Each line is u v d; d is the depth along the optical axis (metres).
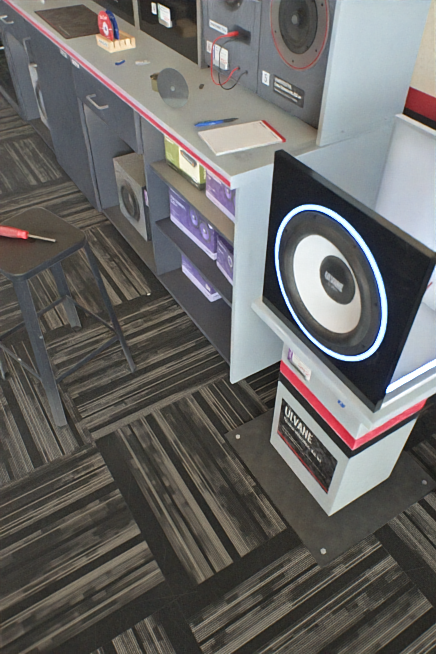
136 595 1.473
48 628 1.414
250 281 1.677
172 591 1.481
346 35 1.278
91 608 1.449
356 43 1.310
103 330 2.213
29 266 1.485
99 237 2.686
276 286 1.269
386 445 1.486
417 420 1.892
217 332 2.066
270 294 1.310
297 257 1.150
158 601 1.462
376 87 1.441
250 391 1.984
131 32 2.194
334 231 0.988
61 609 1.448
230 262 1.779
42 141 3.445
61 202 2.920
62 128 2.687
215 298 2.193
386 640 1.395
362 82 1.402
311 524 1.613
